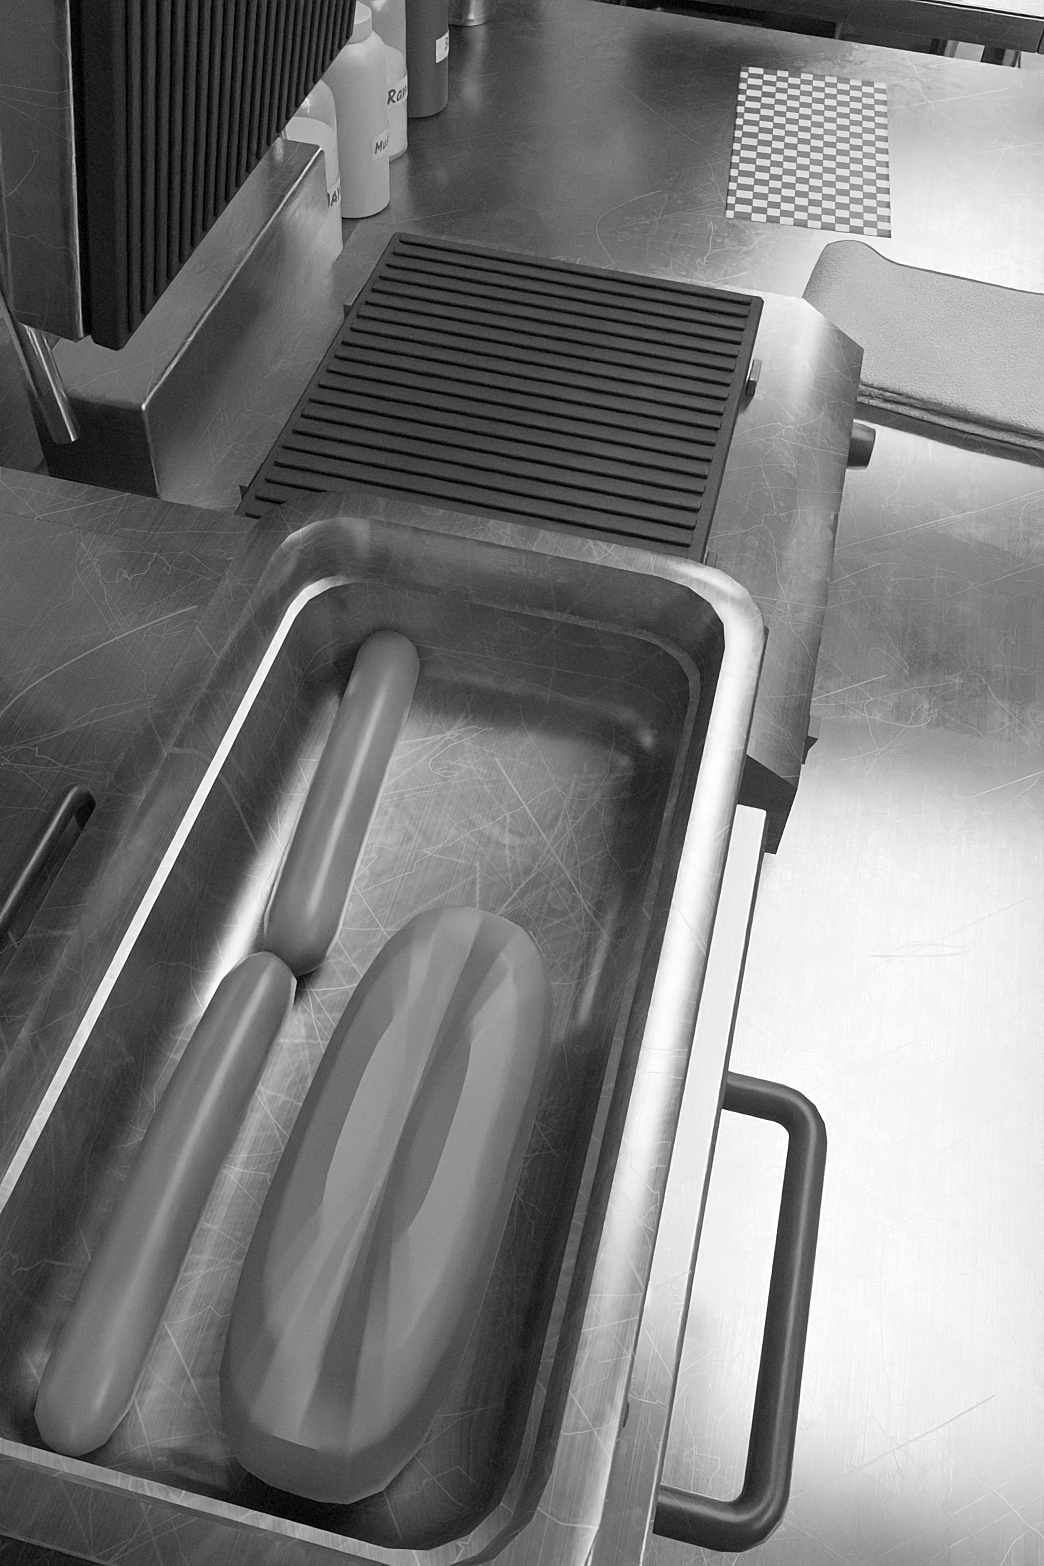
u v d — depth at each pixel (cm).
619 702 49.5
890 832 82.3
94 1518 28.0
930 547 98.2
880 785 84.5
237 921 44.2
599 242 120.9
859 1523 59.1
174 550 54.4
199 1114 37.7
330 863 43.2
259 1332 32.5
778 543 81.8
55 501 56.5
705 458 82.0
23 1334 35.5
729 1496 59.5
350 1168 34.6
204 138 66.1
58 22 53.6
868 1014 74.5
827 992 75.3
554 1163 39.5
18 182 59.2
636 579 46.2
